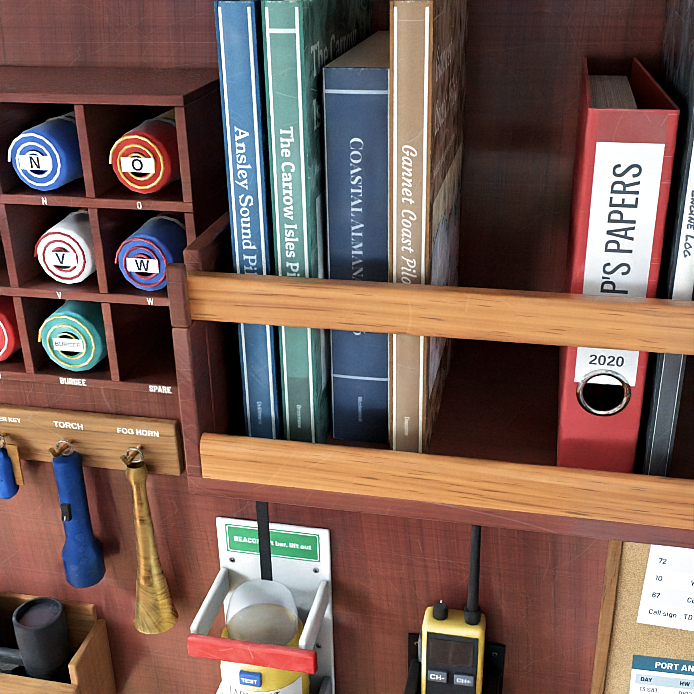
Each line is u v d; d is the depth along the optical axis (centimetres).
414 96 53.4
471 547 87.4
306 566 96.3
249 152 56.9
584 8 69.5
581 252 56.2
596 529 58.1
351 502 61.2
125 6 76.8
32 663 102.1
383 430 66.1
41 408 95.3
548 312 54.1
